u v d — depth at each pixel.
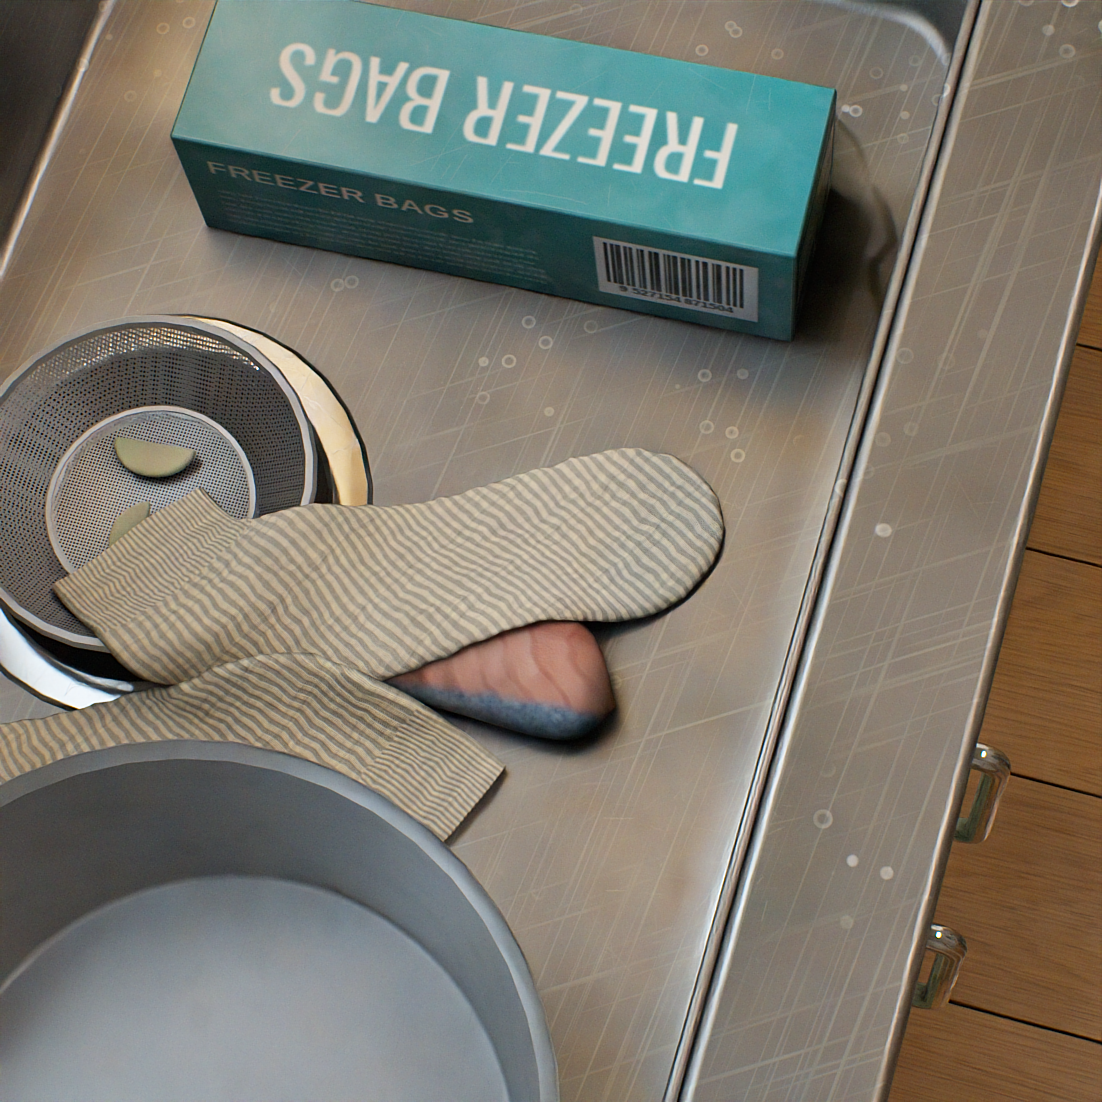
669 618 1.054
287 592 1.028
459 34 1.066
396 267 1.118
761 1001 0.809
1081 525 1.743
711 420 1.084
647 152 1.040
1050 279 0.890
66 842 0.971
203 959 1.013
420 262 1.109
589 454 1.082
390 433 1.091
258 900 1.020
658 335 1.099
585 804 1.029
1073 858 1.664
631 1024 0.997
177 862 1.010
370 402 1.097
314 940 1.013
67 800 0.945
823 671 0.846
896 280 0.894
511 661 1.026
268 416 1.069
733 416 1.084
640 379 1.092
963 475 0.866
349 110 1.056
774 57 1.143
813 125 1.040
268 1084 0.994
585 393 1.092
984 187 0.904
